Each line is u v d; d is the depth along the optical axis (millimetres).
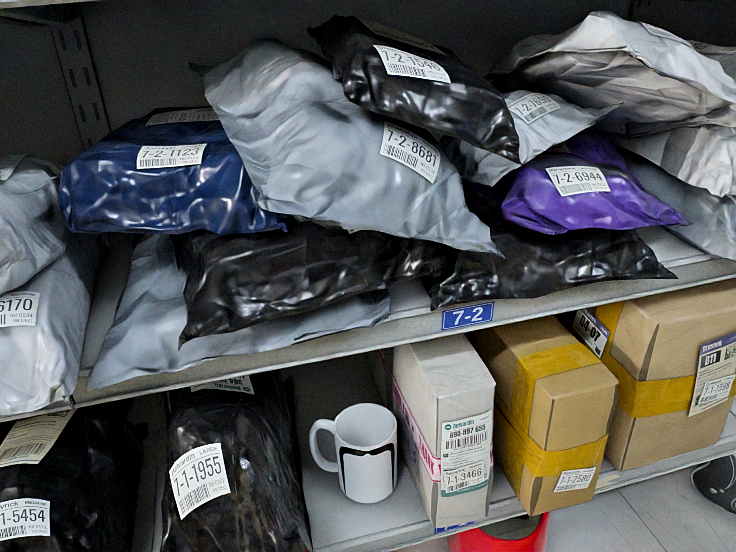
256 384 753
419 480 776
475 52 931
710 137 622
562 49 551
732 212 637
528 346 745
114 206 509
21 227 491
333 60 502
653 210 587
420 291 624
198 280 507
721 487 1171
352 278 537
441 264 559
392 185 459
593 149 656
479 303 608
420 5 873
